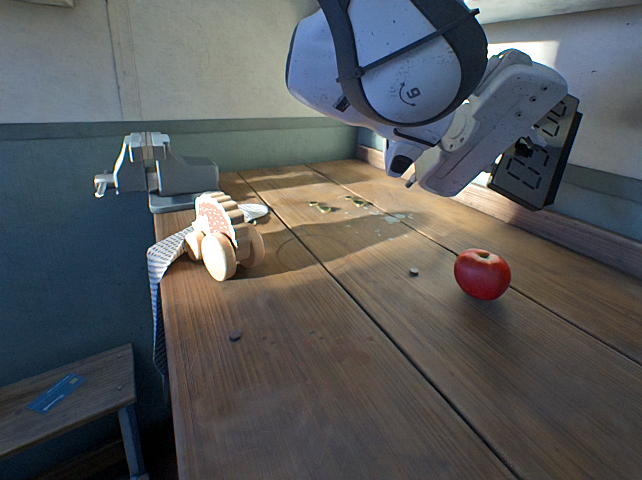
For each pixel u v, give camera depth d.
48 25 0.622
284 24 0.853
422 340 0.331
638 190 0.461
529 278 0.447
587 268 0.479
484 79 0.339
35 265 0.709
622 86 0.467
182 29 0.737
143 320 0.863
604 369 0.308
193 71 0.771
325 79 0.303
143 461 0.925
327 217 0.608
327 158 1.033
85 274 0.764
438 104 0.211
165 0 0.707
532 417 0.260
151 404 0.938
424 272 0.449
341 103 0.317
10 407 0.669
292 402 0.261
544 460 0.230
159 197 0.622
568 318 0.373
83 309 0.781
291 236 0.528
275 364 0.294
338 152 1.049
